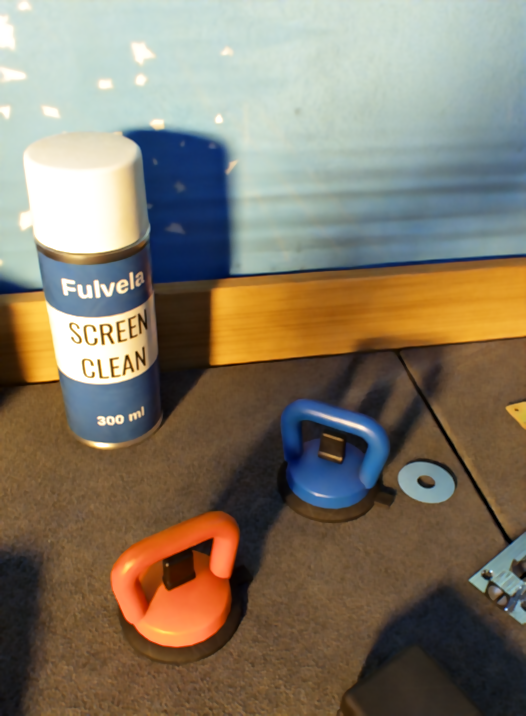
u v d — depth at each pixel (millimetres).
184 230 452
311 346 496
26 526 368
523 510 389
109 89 391
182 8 374
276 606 335
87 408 396
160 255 459
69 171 313
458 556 362
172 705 296
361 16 394
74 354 374
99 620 326
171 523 373
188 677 306
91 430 406
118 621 326
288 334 486
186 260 465
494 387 475
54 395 452
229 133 419
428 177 464
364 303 483
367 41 403
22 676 303
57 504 380
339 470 382
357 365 490
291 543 365
